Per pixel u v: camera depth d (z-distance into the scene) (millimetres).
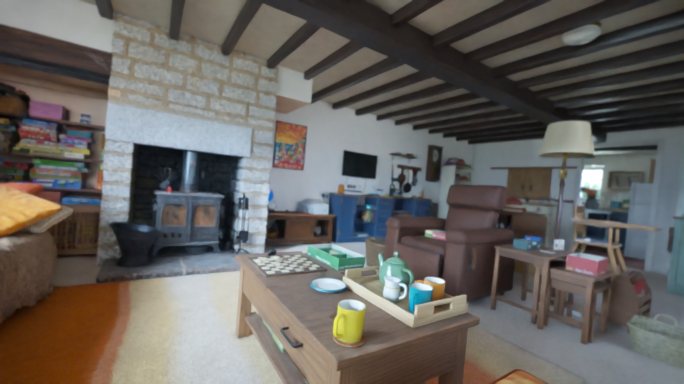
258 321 1557
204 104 2931
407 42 2291
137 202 3142
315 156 4635
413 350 904
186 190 3070
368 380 809
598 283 2052
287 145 4347
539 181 5699
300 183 4522
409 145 5764
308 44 2802
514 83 3198
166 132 2764
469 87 2983
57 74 2447
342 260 1508
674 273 3260
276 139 4247
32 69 2371
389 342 827
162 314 1783
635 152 6560
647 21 2028
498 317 2195
